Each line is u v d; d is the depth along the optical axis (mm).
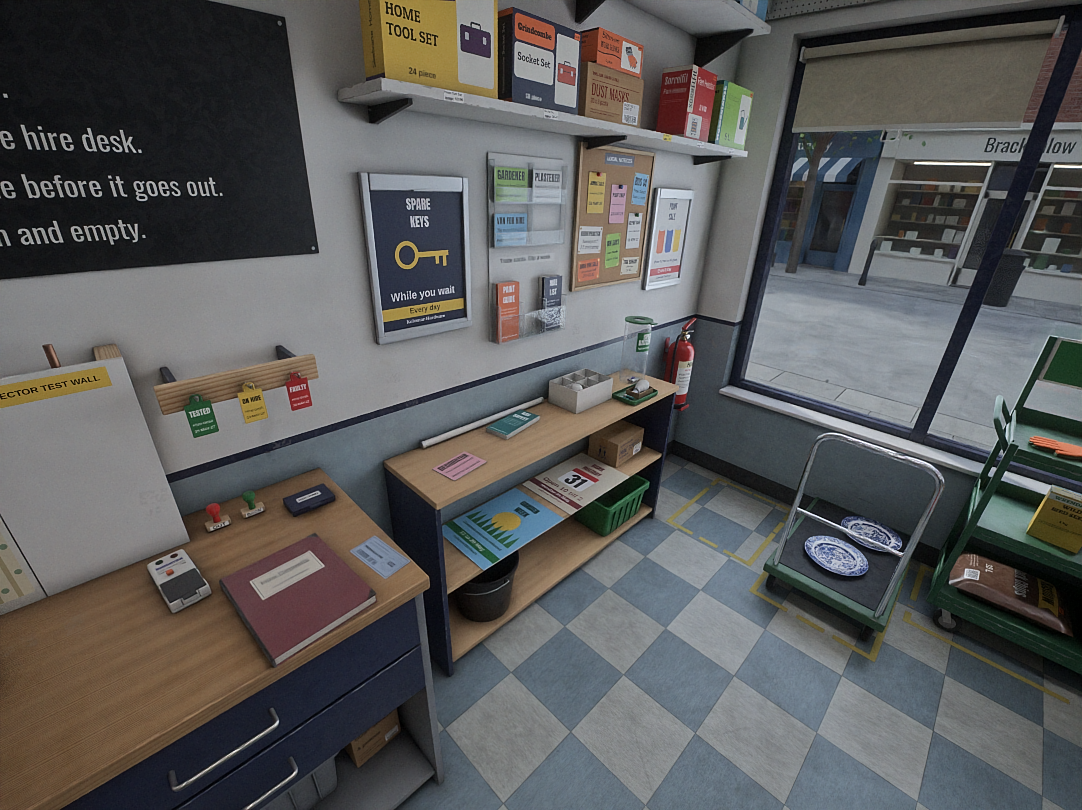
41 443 834
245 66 957
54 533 889
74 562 928
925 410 2207
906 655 1823
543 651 1809
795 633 1913
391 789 1294
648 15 1732
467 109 1182
